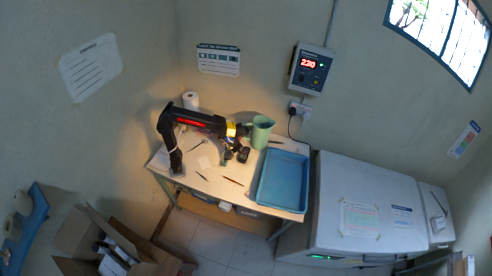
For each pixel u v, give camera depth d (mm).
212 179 940
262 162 1047
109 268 466
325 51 663
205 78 1110
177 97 1186
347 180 902
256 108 1155
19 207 155
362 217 725
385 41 558
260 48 857
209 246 1317
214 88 1147
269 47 837
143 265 467
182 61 1062
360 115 905
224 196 873
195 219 1488
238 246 1338
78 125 474
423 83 565
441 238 486
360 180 901
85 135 519
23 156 229
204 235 1386
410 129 786
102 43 466
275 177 971
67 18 265
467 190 498
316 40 722
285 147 1146
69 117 422
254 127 988
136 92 774
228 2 714
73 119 443
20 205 160
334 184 883
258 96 1083
